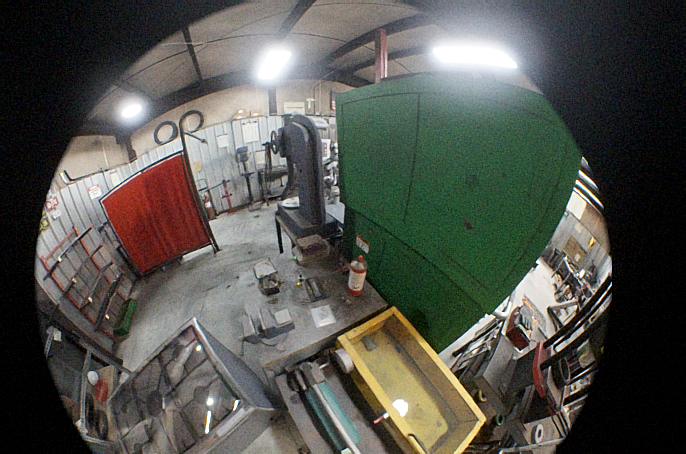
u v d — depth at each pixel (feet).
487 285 1.044
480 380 1.363
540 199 0.373
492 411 1.476
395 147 1.315
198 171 9.514
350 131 1.699
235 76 5.237
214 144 8.757
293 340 1.915
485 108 0.364
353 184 2.269
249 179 12.361
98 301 3.132
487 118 0.409
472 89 0.325
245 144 10.069
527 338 1.201
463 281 1.297
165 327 4.840
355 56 4.999
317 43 3.335
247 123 8.800
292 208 3.834
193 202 6.212
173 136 6.304
